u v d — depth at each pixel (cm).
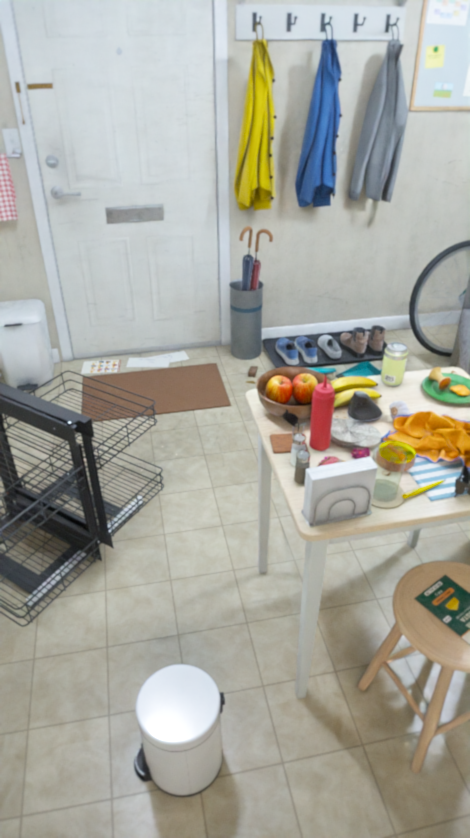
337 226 325.4
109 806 143.7
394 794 145.7
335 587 201.4
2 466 209.9
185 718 134.4
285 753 154.8
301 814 142.1
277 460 142.7
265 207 300.2
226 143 287.8
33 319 290.4
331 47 262.5
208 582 203.6
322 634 185.8
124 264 313.0
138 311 329.9
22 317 289.3
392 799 144.7
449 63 287.0
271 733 159.4
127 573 207.0
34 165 275.6
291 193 309.8
